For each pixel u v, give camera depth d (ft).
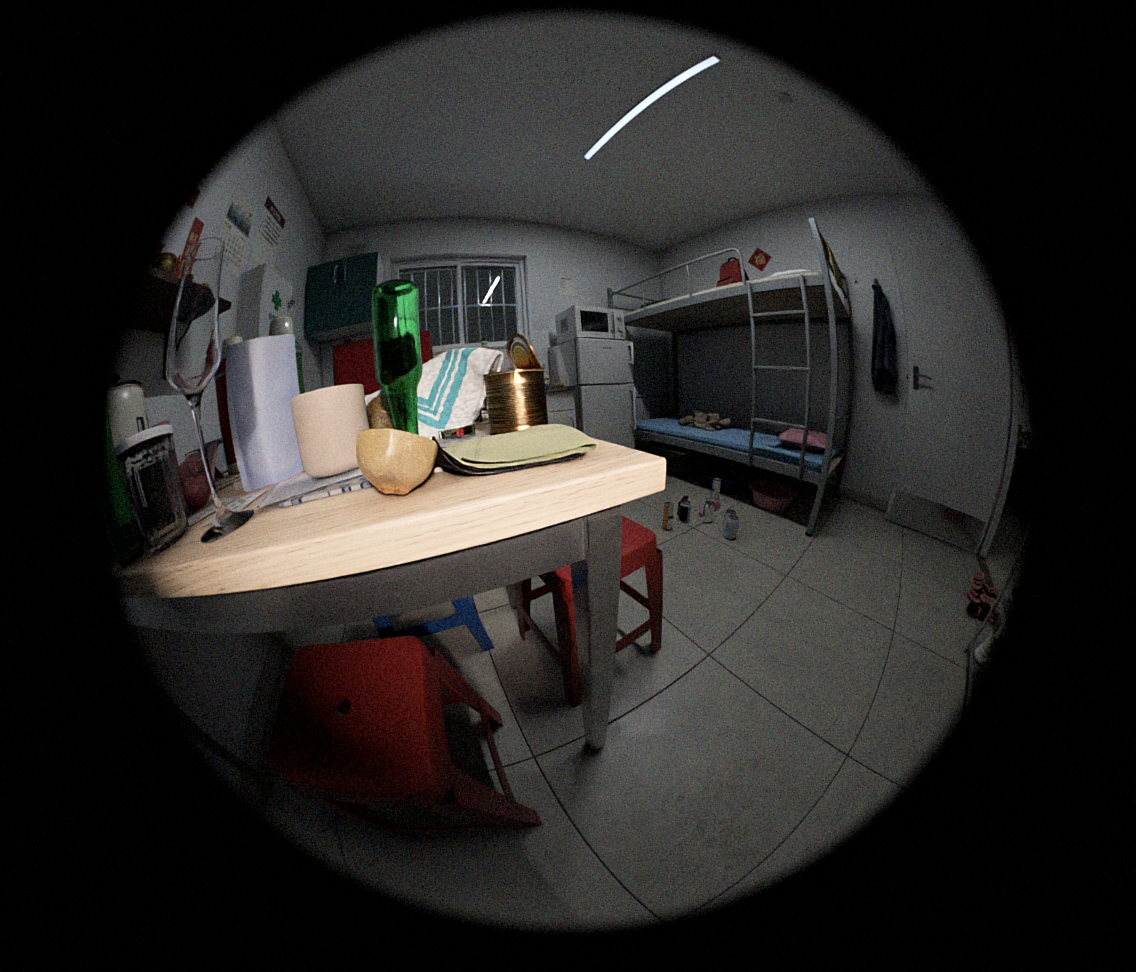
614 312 6.311
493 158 3.067
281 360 0.698
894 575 2.018
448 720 1.639
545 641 2.041
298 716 0.461
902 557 2.218
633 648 2.451
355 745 0.471
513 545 0.636
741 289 3.840
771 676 1.689
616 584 0.828
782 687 1.522
